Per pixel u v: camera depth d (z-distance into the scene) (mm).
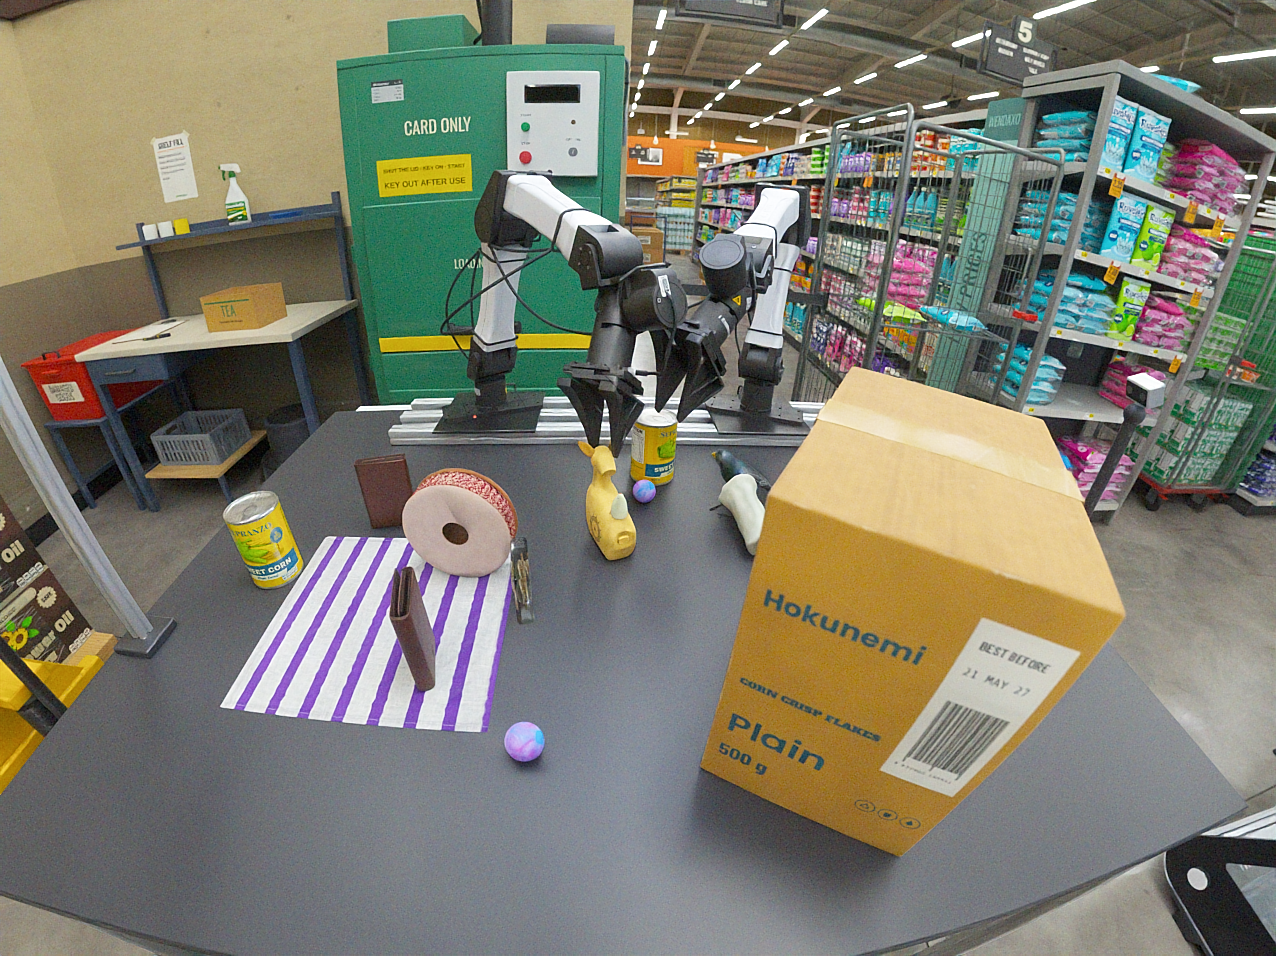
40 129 1438
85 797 306
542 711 466
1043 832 342
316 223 1908
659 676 511
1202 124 1260
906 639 253
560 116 1210
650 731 454
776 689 324
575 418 992
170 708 404
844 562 254
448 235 1386
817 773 342
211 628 503
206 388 2260
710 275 601
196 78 1488
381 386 1657
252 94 1571
